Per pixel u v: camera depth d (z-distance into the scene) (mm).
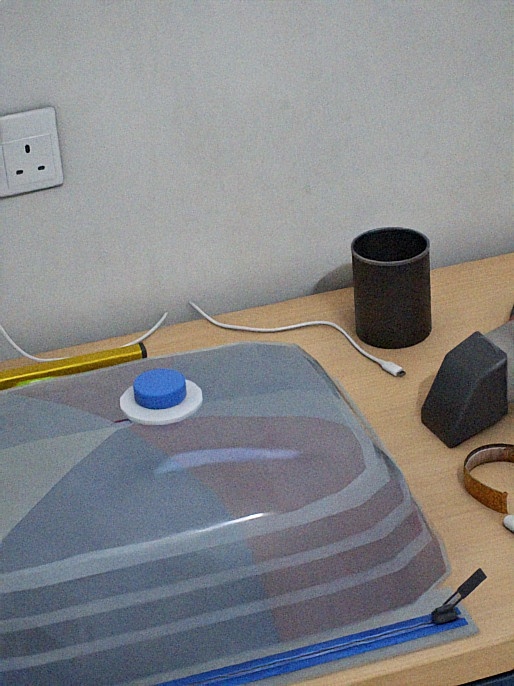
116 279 1909
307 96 1877
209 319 1923
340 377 1809
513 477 1634
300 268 1971
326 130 1902
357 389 1786
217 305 1961
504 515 1584
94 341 1935
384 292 1818
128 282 1915
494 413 1685
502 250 2040
